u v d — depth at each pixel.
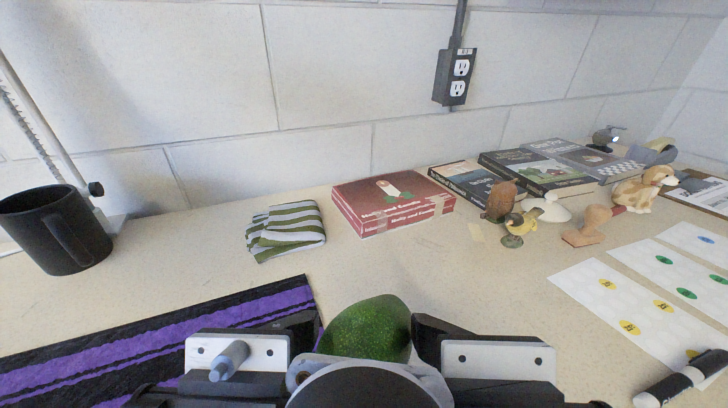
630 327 0.301
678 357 0.274
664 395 0.235
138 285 0.354
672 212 0.496
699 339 0.290
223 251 0.409
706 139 0.922
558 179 0.547
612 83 0.808
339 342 0.156
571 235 0.414
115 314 0.318
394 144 0.636
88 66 0.378
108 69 0.387
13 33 0.338
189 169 0.499
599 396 0.246
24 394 0.244
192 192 0.523
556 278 0.362
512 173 0.585
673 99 0.973
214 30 0.408
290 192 0.560
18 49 0.346
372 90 0.547
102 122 0.416
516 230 0.389
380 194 0.477
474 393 0.096
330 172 0.612
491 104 0.680
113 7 0.357
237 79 0.452
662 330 0.299
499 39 0.592
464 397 0.096
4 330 0.301
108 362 0.268
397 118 0.602
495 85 0.654
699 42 0.858
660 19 0.741
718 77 0.873
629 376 0.260
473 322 0.308
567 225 0.463
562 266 0.382
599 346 0.285
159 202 0.510
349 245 0.420
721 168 0.905
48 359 0.270
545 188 0.517
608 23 0.681
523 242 0.422
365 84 0.536
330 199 0.536
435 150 0.692
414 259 0.394
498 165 0.619
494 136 0.744
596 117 0.867
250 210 0.503
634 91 0.869
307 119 0.530
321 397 0.069
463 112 0.661
